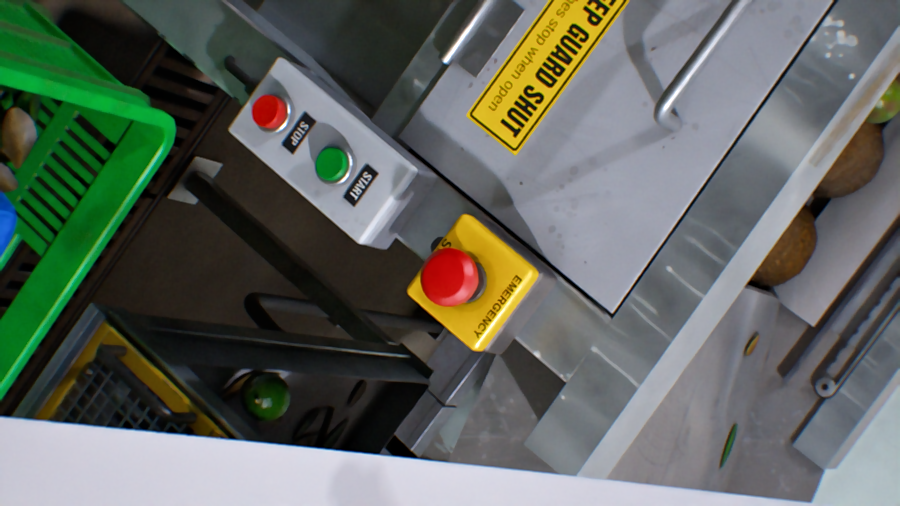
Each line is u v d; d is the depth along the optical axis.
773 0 1.181
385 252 2.546
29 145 1.363
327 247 2.398
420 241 1.272
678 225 1.254
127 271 2.053
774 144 1.174
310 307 2.344
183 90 1.907
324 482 0.066
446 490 0.066
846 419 1.959
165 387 1.363
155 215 2.021
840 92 1.160
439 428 2.961
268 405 1.607
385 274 2.594
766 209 1.172
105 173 1.383
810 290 1.982
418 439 2.924
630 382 1.197
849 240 1.970
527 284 1.183
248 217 1.985
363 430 1.917
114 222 1.378
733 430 1.958
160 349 1.403
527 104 1.244
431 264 1.165
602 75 1.225
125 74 1.808
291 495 0.064
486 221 1.234
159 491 0.063
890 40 1.154
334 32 1.383
